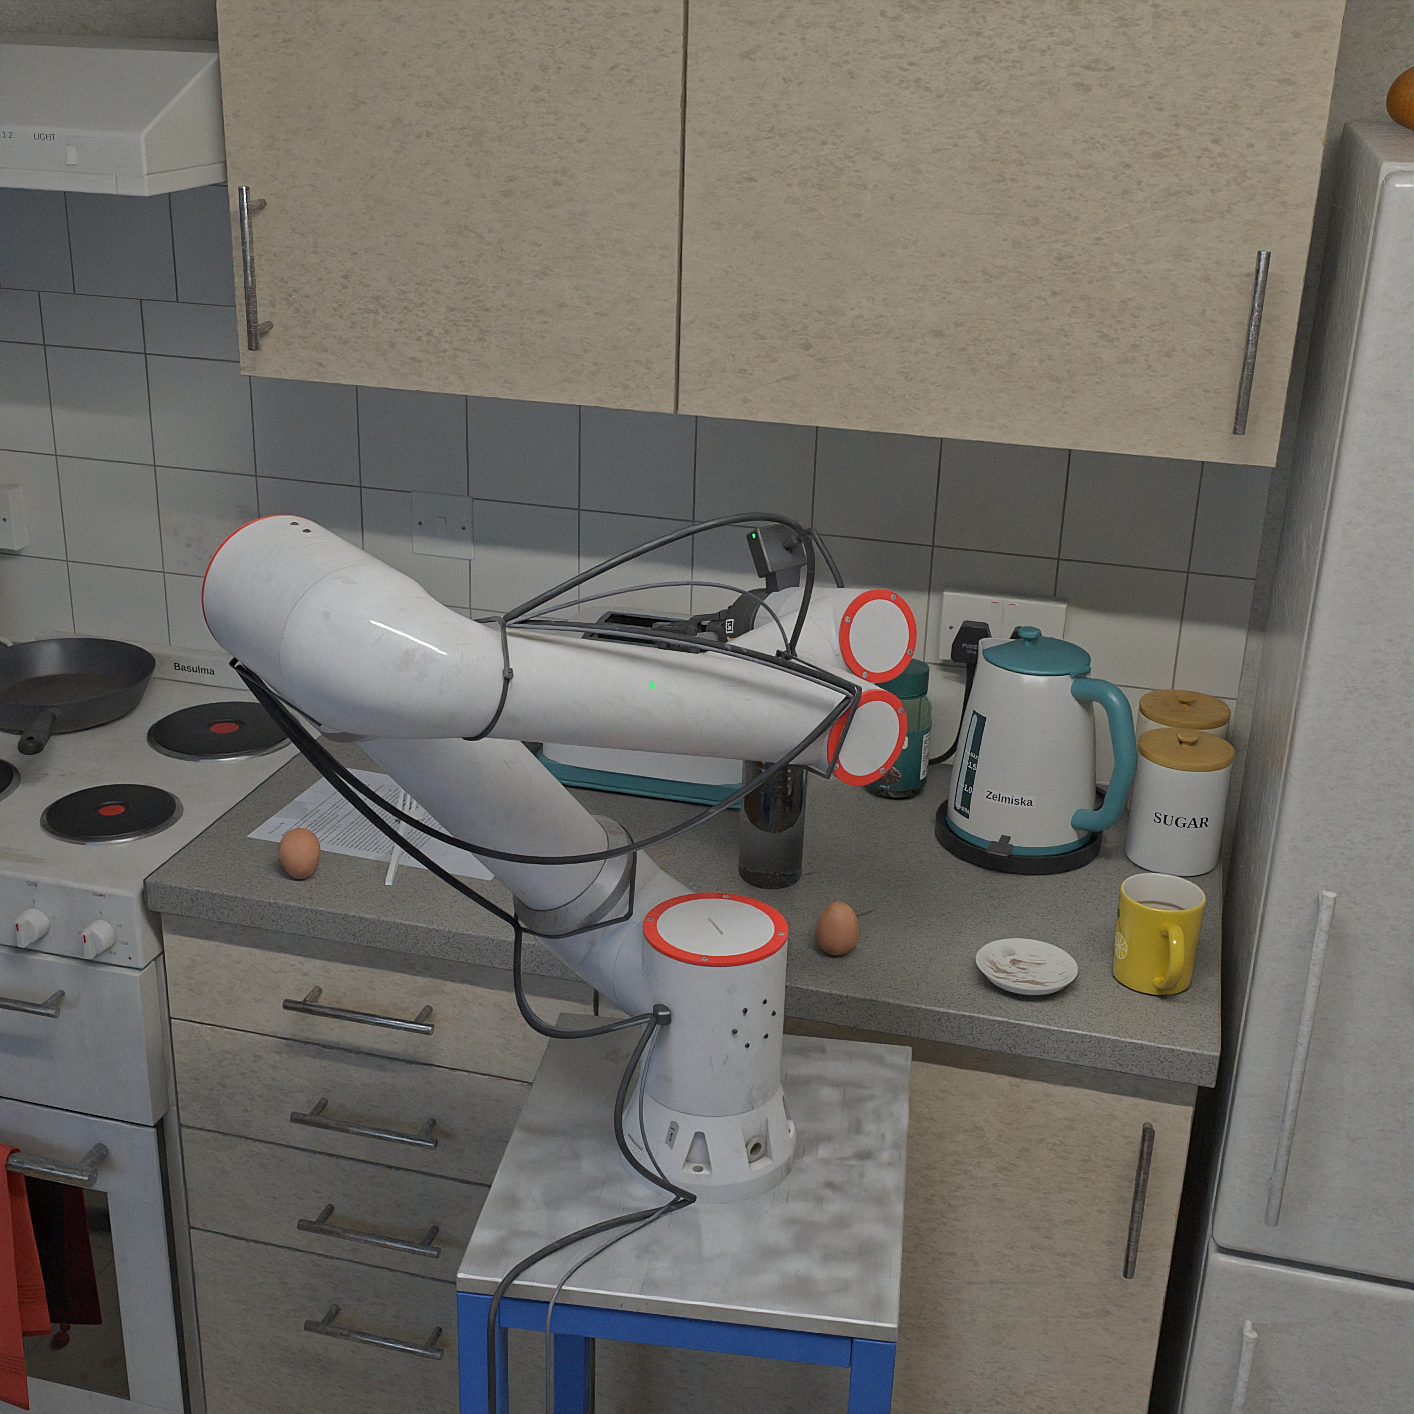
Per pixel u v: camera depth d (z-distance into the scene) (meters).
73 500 2.487
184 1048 2.031
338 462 2.360
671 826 2.091
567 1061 1.642
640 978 1.451
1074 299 1.733
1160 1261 1.796
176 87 1.842
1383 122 1.905
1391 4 1.865
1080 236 1.711
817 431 2.178
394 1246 1.995
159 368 2.380
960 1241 1.850
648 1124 1.470
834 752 1.397
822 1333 1.344
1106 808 1.961
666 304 1.839
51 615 2.564
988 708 1.985
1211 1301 1.755
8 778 2.184
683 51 1.749
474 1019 1.911
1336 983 1.604
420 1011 1.926
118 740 2.320
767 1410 1.996
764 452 2.204
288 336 1.961
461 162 1.842
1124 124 1.666
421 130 1.841
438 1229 2.024
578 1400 1.852
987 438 1.802
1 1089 2.086
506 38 1.786
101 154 1.794
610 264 1.839
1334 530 1.469
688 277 1.823
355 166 1.873
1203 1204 1.902
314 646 1.186
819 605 1.540
